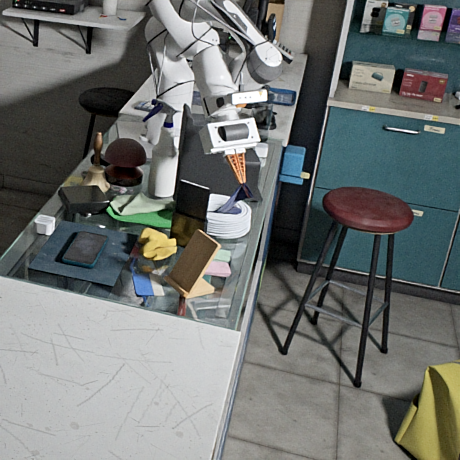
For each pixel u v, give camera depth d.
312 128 3.868
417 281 3.596
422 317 3.529
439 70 3.577
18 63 4.263
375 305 3.600
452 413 2.563
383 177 3.482
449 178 3.392
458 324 3.491
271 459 2.694
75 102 4.233
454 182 3.391
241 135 1.988
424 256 3.545
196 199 1.931
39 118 4.337
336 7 3.638
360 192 3.065
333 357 3.230
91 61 4.122
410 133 3.380
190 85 2.505
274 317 3.474
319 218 3.643
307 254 3.723
